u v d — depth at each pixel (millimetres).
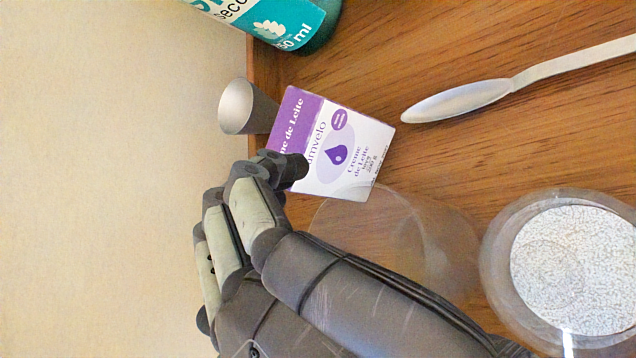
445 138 278
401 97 307
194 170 474
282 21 329
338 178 281
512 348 97
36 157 356
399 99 308
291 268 104
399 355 93
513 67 253
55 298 346
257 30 335
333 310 99
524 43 250
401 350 93
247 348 112
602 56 211
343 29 359
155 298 410
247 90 319
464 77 274
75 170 378
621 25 217
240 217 125
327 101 247
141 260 407
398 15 320
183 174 462
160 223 430
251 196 126
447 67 284
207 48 525
